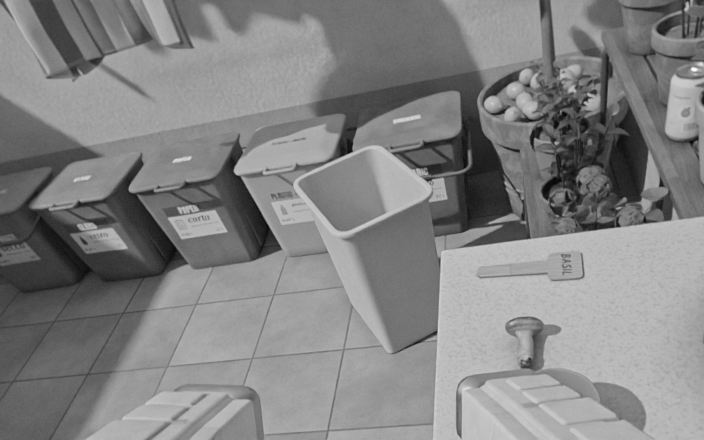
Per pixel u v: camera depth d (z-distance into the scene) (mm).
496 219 2190
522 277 647
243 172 2001
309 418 1716
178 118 2361
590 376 534
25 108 2375
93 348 2190
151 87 2270
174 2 1625
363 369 1805
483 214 2230
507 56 2090
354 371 1808
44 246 2372
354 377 1790
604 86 1454
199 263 2376
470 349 590
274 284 2216
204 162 2094
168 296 2318
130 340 2173
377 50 2106
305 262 2271
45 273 2482
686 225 646
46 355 2225
